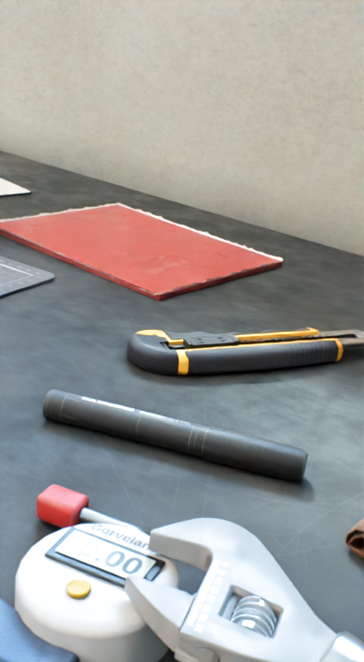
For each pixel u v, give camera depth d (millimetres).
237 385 482
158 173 948
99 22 952
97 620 261
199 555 287
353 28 753
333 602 313
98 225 763
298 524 358
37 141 1071
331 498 379
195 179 914
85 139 1012
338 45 766
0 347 502
